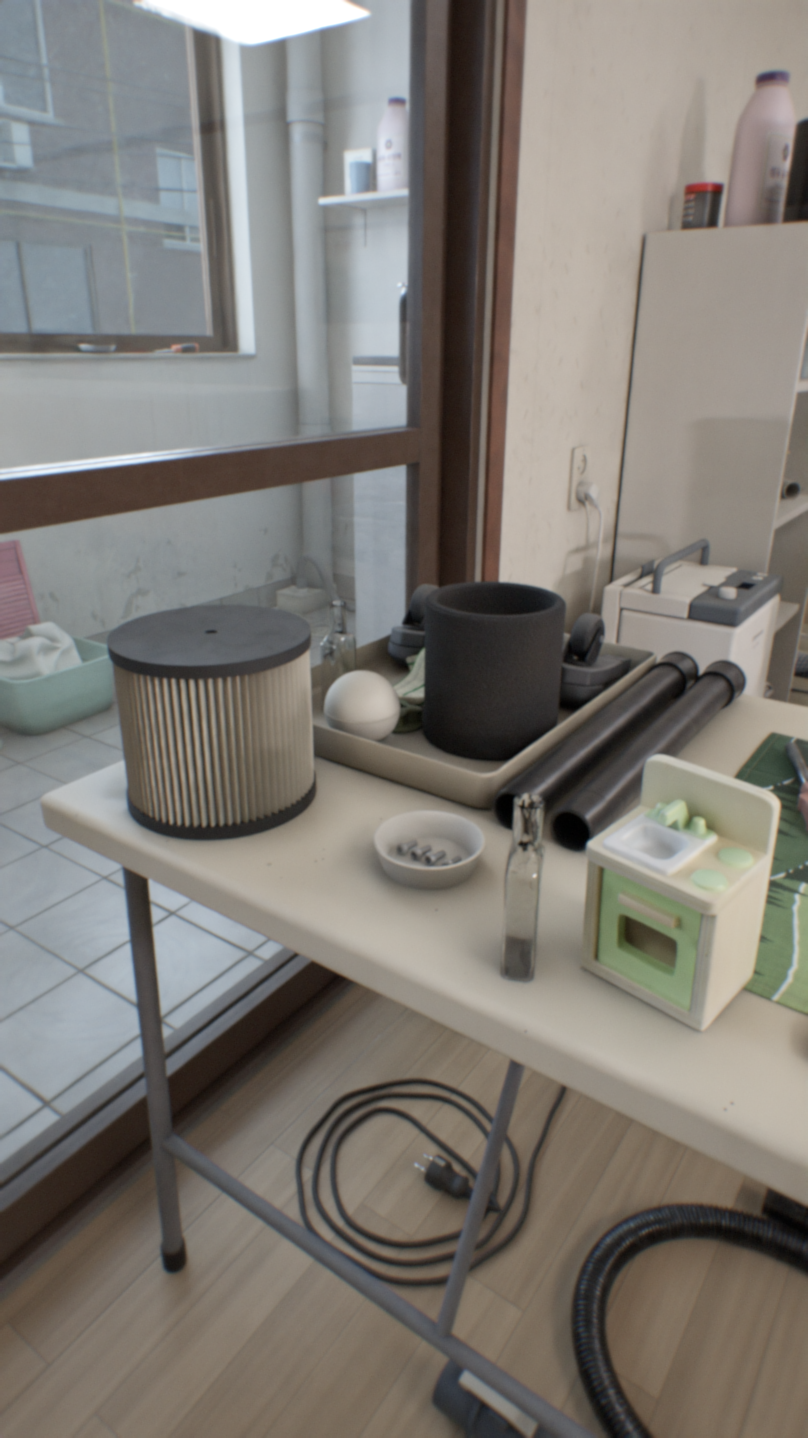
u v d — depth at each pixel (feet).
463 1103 4.018
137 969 2.736
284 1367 2.974
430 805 2.469
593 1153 3.775
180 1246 3.262
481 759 2.708
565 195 4.740
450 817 2.272
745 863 1.620
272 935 2.052
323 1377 2.947
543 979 1.793
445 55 3.819
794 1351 3.037
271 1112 3.962
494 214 4.237
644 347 5.828
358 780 2.608
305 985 4.526
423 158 3.860
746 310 5.414
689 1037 1.646
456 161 4.165
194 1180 3.636
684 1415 2.852
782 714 3.103
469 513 4.712
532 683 2.632
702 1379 2.952
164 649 2.215
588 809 2.227
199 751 2.208
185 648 2.223
